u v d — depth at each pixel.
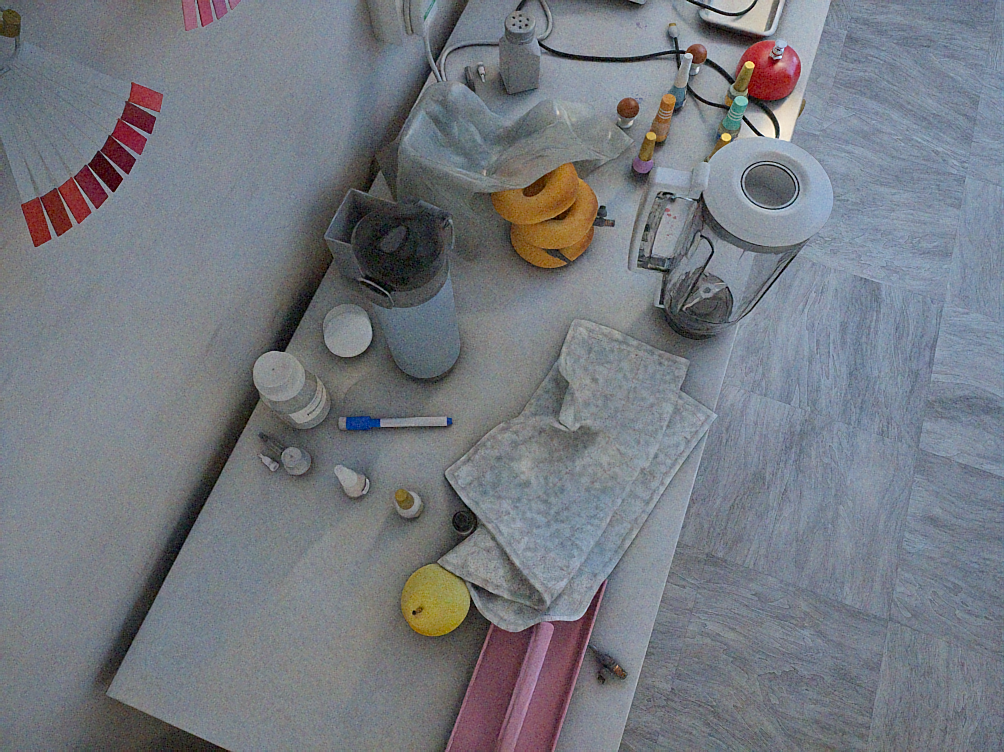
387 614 0.703
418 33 0.790
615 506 0.721
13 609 0.546
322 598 0.709
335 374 0.795
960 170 1.909
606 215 0.822
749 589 1.530
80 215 0.422
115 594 0.677
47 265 0.464
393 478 0.752
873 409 1.672
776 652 1.485
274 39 0.620
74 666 0.651
